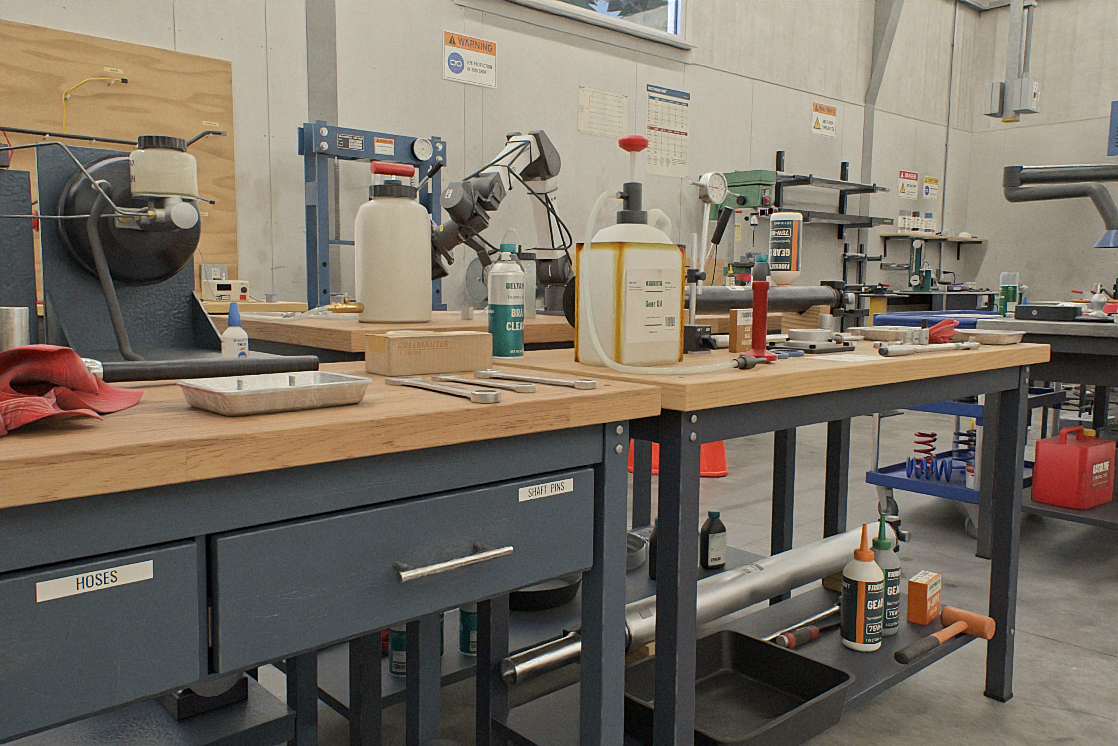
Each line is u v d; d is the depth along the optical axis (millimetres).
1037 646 2518
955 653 2457
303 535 918
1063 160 8328
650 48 5792
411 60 4638
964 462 4175
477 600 1100
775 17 6651
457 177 4884
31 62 3514
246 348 1324
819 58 7078
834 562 2266
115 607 803
